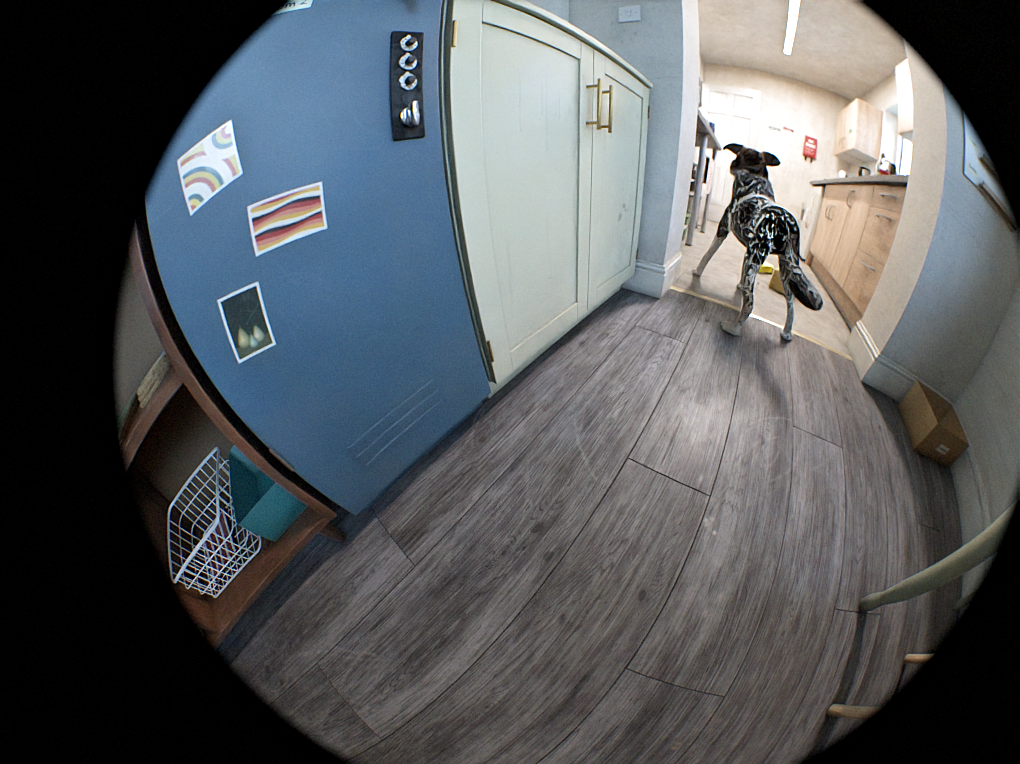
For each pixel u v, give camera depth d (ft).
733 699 0.447
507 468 1.678
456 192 1.046
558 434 1.899
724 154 7.934
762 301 3.754
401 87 0.517
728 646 0.736
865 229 2.647
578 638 0.884
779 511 1.326
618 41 1.619
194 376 0.259
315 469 0.816
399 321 1.064
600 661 0.777
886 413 1.815
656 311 3.286
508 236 1.462
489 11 0.474
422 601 0.945
